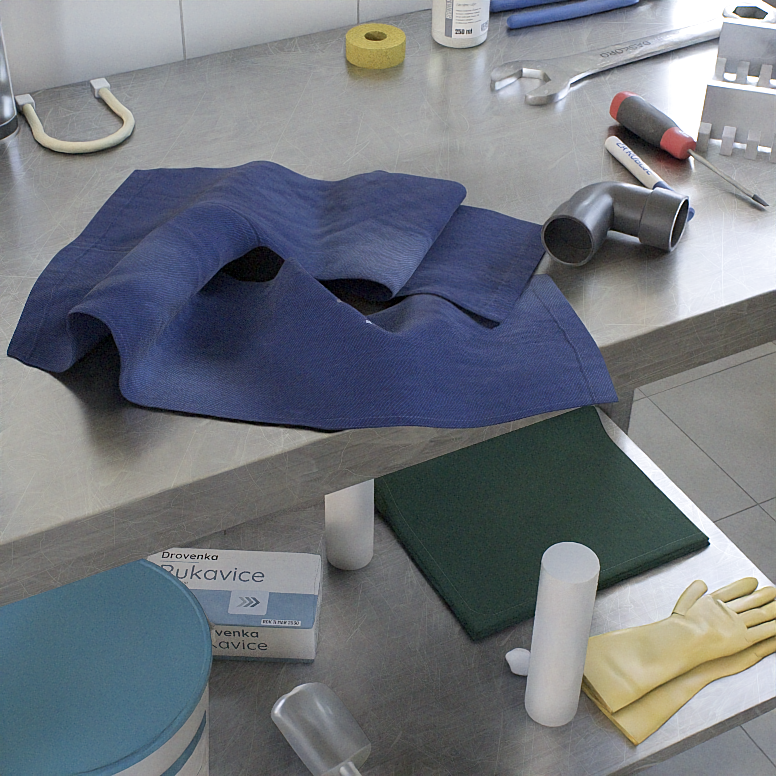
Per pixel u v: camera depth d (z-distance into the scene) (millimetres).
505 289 1104
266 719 1589
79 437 967
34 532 895
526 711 1603
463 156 1279
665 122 1282
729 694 1626
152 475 938
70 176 1242
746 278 1131
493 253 1147
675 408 2377
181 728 1283
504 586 1742
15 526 898
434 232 1135
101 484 930
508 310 1080
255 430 976
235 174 1194
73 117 1327
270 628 1616
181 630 1352
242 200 1130
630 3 1539
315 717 1585
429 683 1633
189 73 1402
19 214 1191
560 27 1500
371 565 1780
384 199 1169
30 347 1041
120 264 1007
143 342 984
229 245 1067
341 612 1717
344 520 1717
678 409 2375
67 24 1346
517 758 1552
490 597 1727
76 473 938
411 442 1017
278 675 1639
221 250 1055
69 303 1070
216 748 1557
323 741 1564
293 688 1624
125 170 1251
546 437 1940
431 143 1297
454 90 1381
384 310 1083
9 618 1360
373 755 1553
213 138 1299
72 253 1123
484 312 1072
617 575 1759
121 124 1318
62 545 912
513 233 1172
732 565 1788
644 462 1940
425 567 1776
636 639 1672
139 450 957
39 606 1373
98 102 1351
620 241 1171
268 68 1413
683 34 1465
